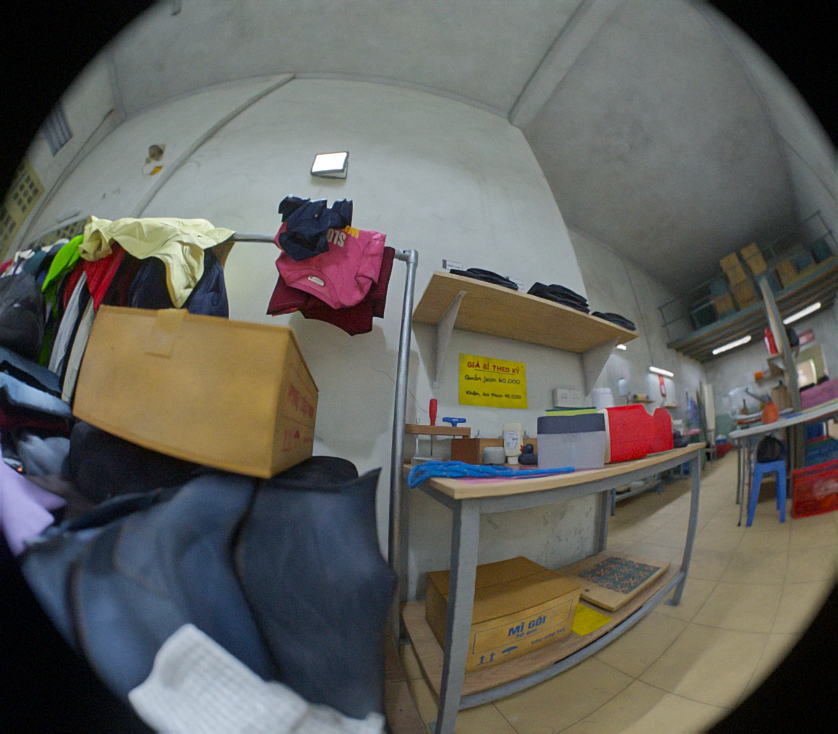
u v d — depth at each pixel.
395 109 1.692
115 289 0.298
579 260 3.944
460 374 1.078
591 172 2.973
